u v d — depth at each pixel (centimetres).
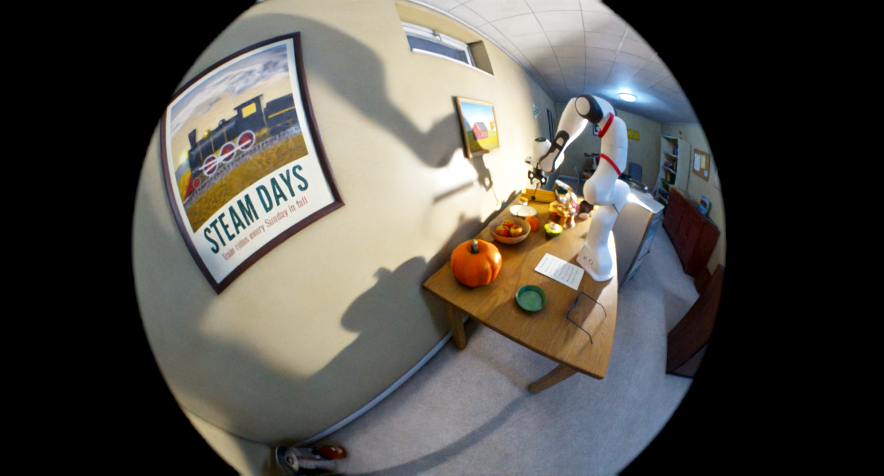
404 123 50.9
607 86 69.3
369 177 49.5
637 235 64.5
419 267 76.4
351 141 41.5
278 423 30.5
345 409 64.5
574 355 31.0
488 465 33.7
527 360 87.6
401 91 44.9
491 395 75.6
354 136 41.5
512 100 100.2
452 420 67.0
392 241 62.7
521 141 125.7
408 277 73.3
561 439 30.4
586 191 42.6
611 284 42.2
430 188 68.2
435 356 109.9
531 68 104.2
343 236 49.0
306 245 41.2
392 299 70.2
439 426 64.6
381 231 58.3
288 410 37.3
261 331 32.6
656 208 45.0
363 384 70.5
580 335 34.9
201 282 16.2
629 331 59.0
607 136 27.0
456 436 56.7
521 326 46.3
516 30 41.2
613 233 92.4
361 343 63.8
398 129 50.3
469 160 80.7
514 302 54.7
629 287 86.4
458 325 89.6
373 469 35.6
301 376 44.1
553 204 83.3
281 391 36.3
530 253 72.7
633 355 42.6
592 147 255.5
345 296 54.2
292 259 38.9
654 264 79.7
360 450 48.3
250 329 29.5
